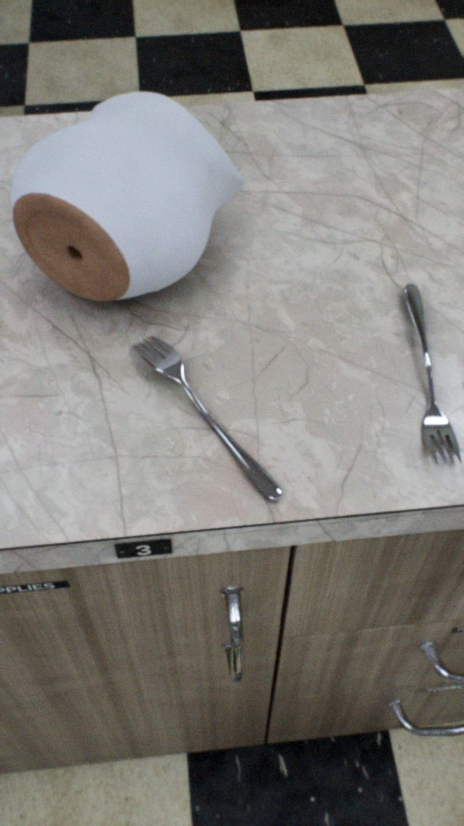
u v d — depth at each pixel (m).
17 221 0.631
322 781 1.178
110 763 1.192
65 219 0.601
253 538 0.589
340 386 0.643
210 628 0.731
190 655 0.783
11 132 0.834
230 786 1.174
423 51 2.300
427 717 1.078
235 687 0.881
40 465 0.599
